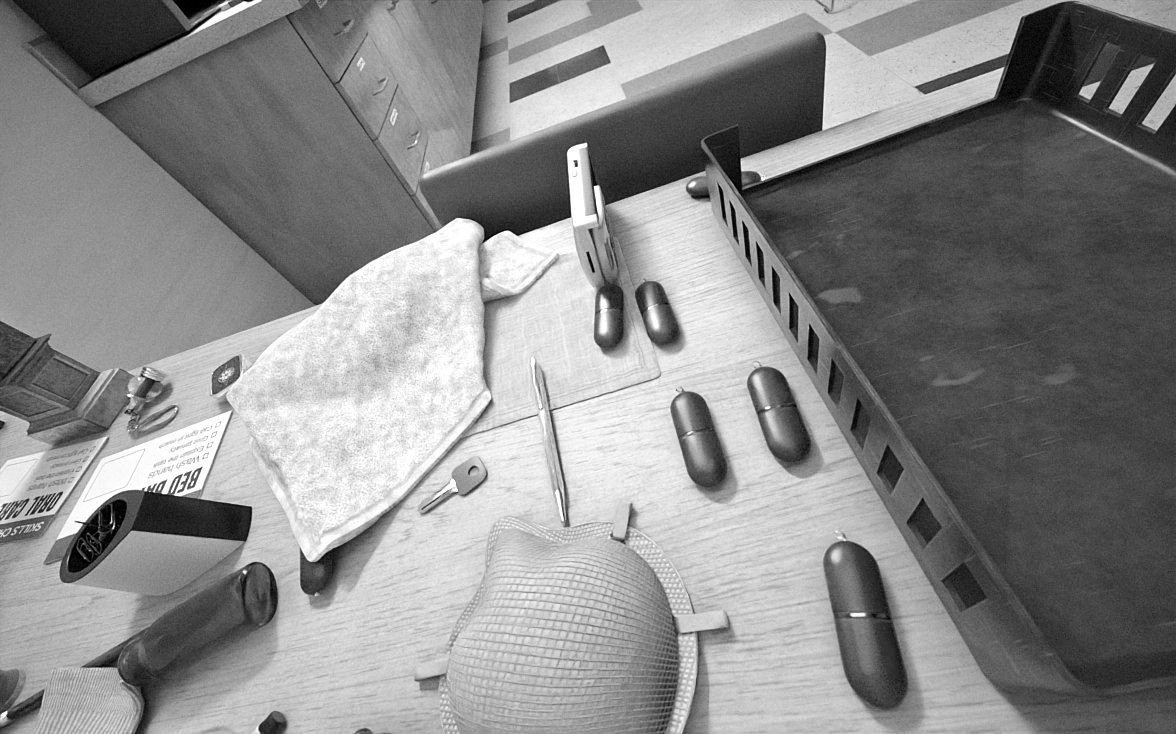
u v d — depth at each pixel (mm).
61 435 475
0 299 882
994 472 213
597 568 210
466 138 2139
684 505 251
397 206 1445
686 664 203
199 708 267
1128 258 253
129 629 316
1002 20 1658
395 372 366
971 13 1743
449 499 299
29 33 1054
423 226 1510
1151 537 184
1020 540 196
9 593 374
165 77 1116
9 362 424
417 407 351
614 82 2343
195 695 273
